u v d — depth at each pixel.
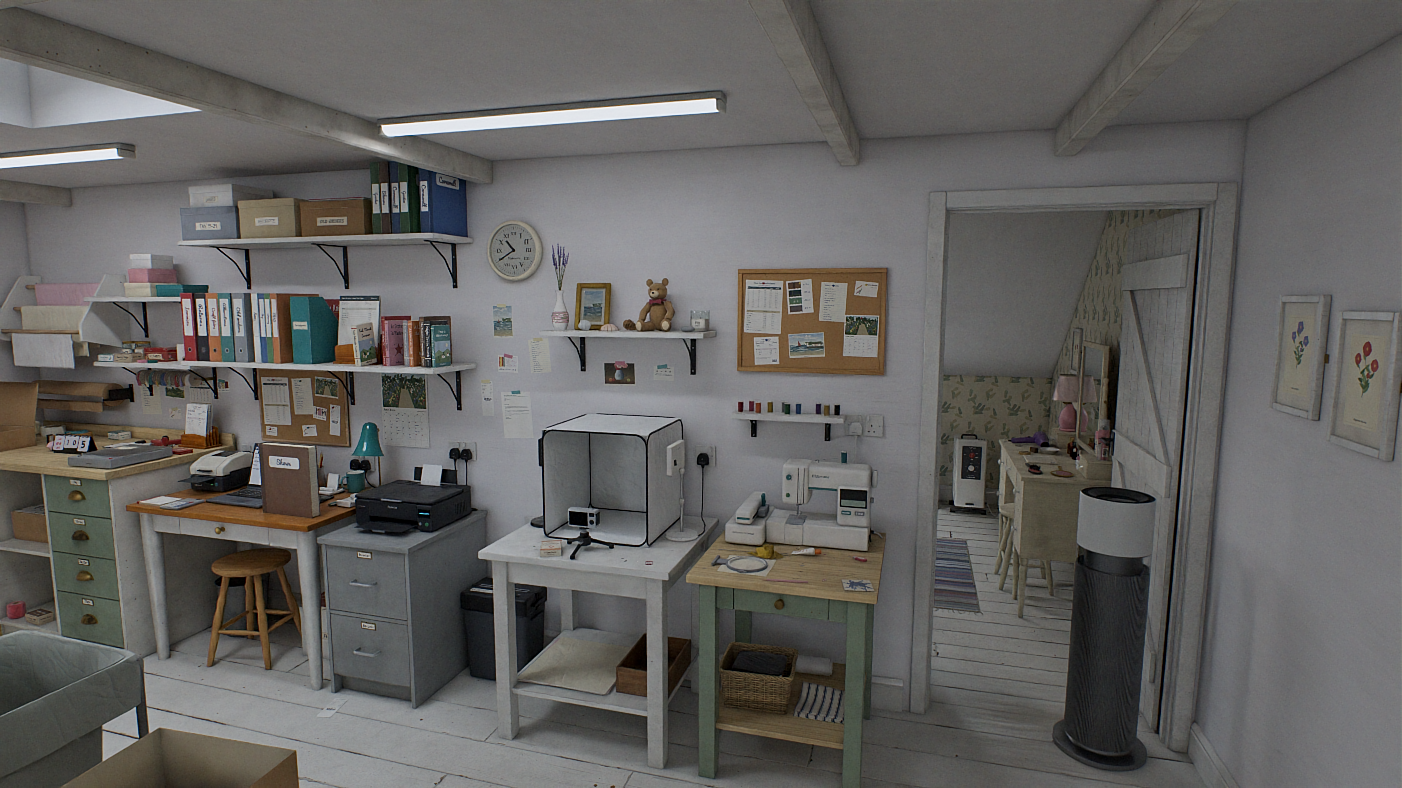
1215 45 1.740
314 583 3.075
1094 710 2.636
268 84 2.080
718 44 1.761
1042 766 2.625
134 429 3.995
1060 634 3.674
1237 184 2.453
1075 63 1.884
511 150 3.012
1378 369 1.672
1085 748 2.687
